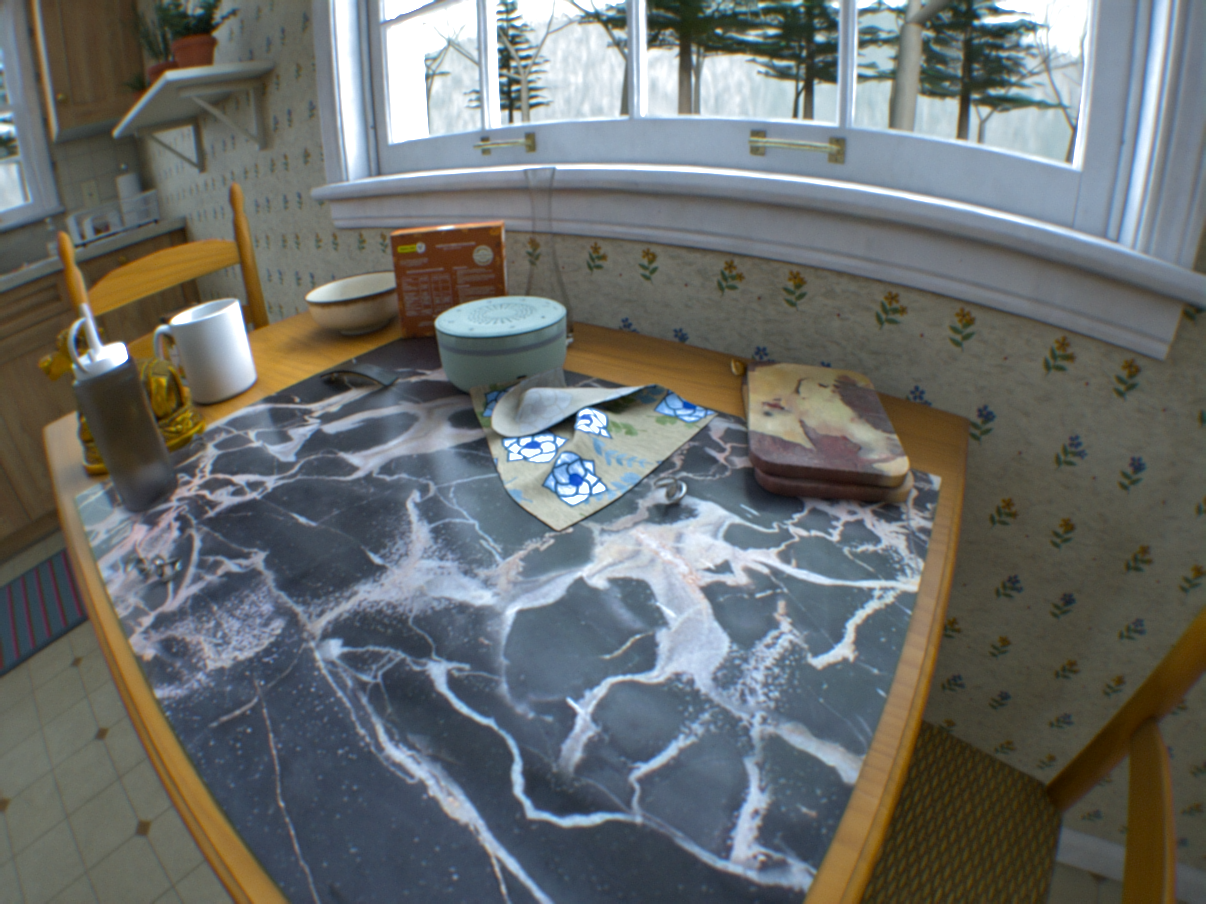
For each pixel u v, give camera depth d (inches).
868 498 13.82
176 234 61.15
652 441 16.71
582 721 8.86
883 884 13.91
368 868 6.37
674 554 12.51
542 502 14.21
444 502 14.35
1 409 46.05
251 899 5.63
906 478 14.08
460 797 7.56
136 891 23.09
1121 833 21.04
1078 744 21.51
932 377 20.33
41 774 28.29
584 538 13.06
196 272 31.63
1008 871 13.11
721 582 11.68
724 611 10.96
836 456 14.36
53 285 48.29
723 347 25.63
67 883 21.83
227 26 37.17
